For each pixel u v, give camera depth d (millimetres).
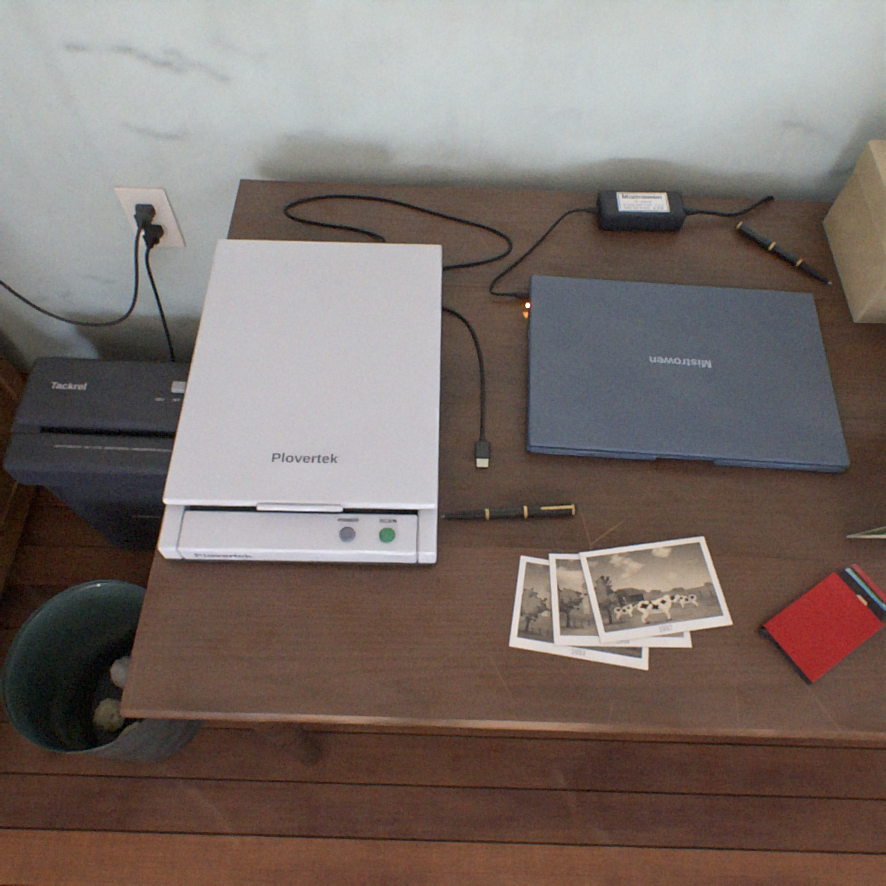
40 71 922
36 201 1102
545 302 883
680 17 844
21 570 1496
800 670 700
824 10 834
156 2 845
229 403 771
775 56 881
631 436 799
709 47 874
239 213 968
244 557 724
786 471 808
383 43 880
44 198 1097
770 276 941
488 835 1293
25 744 1343
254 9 849
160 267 1217
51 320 1342
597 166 1023
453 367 862
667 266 944
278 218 966
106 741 1345
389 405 775
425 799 1317
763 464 799
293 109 959
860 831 1311
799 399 827
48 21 867
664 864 1279
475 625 719
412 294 846
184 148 1015
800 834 1306
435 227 966
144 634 706
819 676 697
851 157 1000
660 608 728
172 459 739
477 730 1374
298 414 767
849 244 921
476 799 1319
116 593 1228
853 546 768
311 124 977
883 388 864
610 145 994
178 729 1256
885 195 844
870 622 723
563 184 1051
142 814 1294
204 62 906
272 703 680
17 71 922
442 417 829
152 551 1522
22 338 1390
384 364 799
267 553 714
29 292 1278
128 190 1074
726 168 1021
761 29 854
